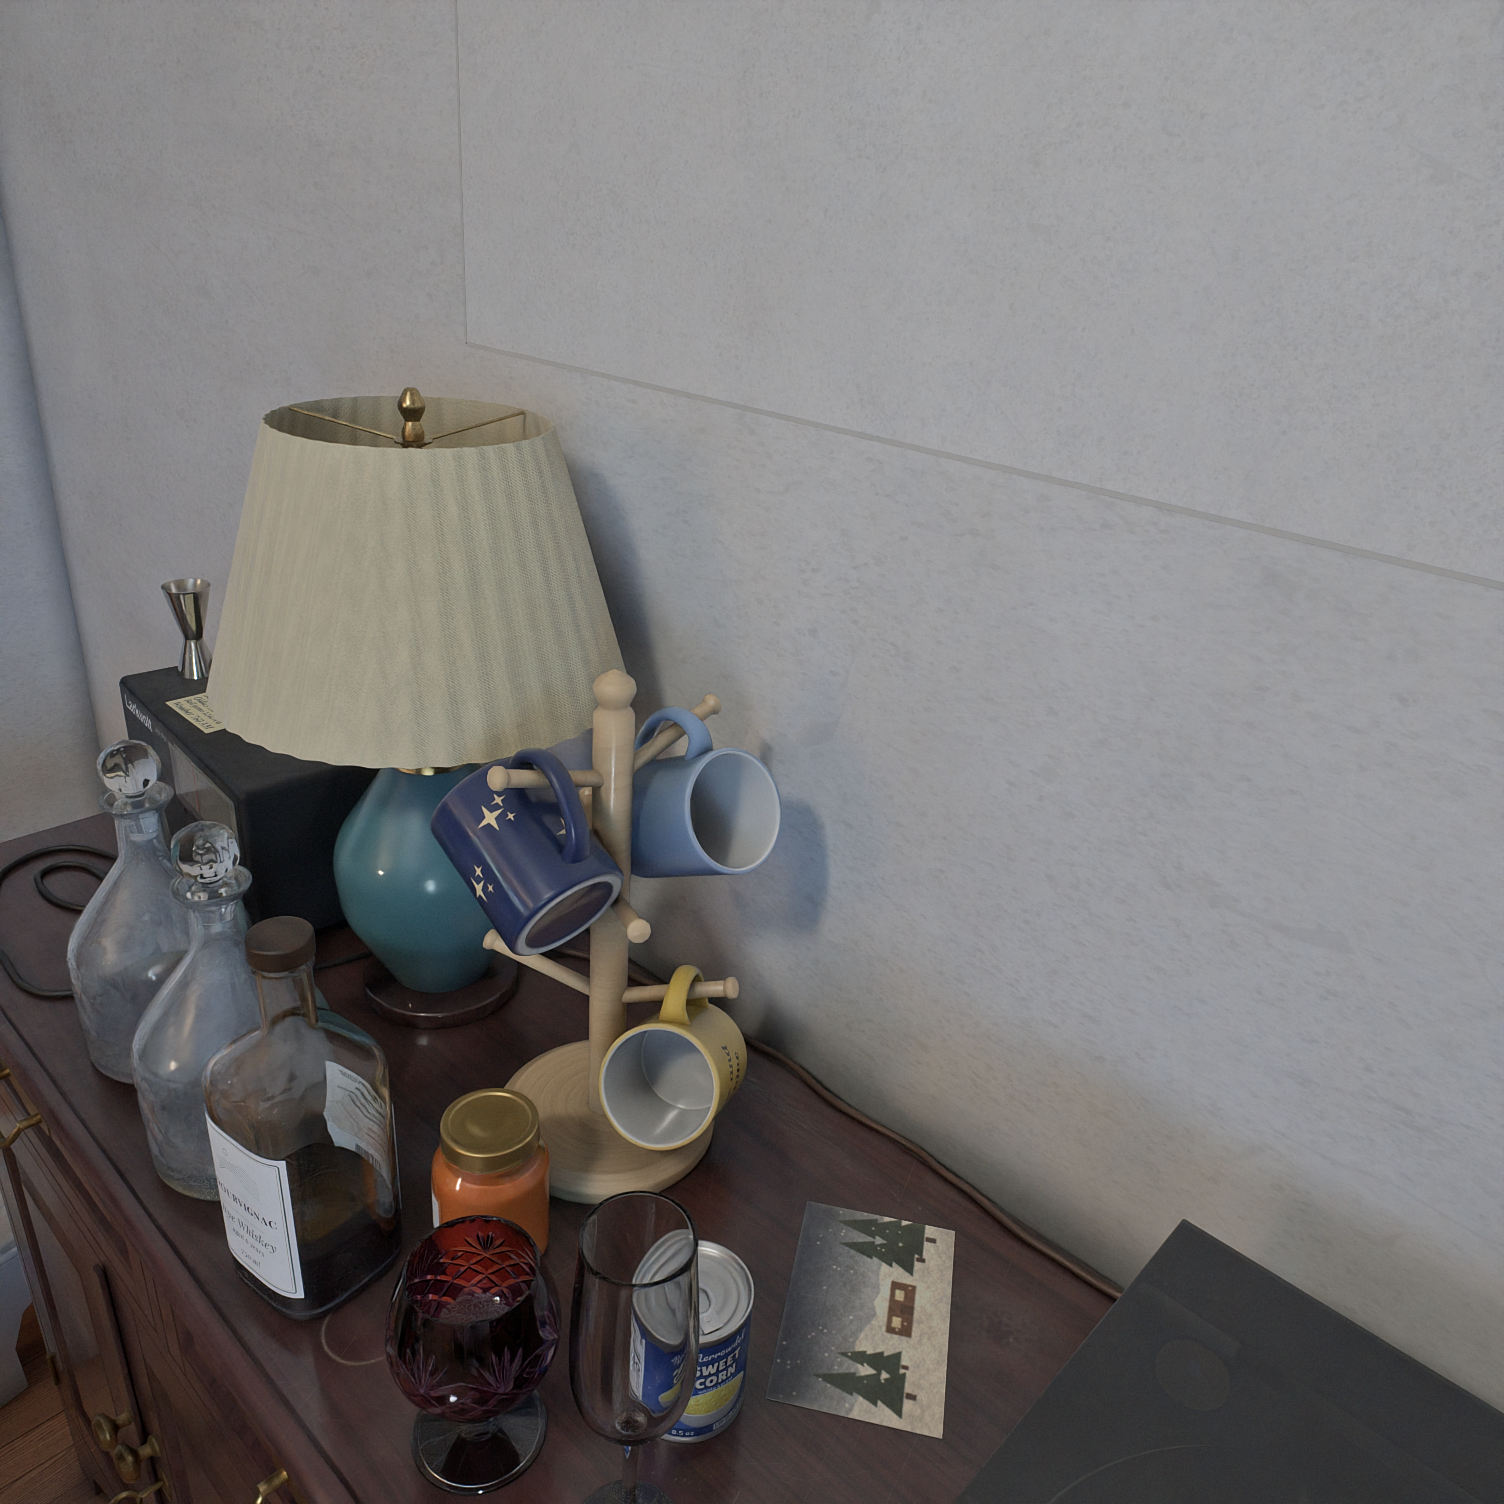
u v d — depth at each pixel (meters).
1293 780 0.622
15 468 1.823
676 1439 0.646
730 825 0.814
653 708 0.974
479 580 0.745
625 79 0.808
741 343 0.801
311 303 1.172
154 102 1.285
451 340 1.028
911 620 0.766
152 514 1.608
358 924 0.902
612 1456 0.638
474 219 0.961
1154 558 0.641
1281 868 0.639
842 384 0.753
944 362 0.697
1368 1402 0.691
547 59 0.854
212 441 1.415
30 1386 1.570
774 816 0.781
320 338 1.178
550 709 0.788
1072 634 0.688
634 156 0.822
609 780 0.729
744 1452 0.646
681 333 0.837
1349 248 0.536
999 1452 0.656
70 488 1.809
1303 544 0.586
